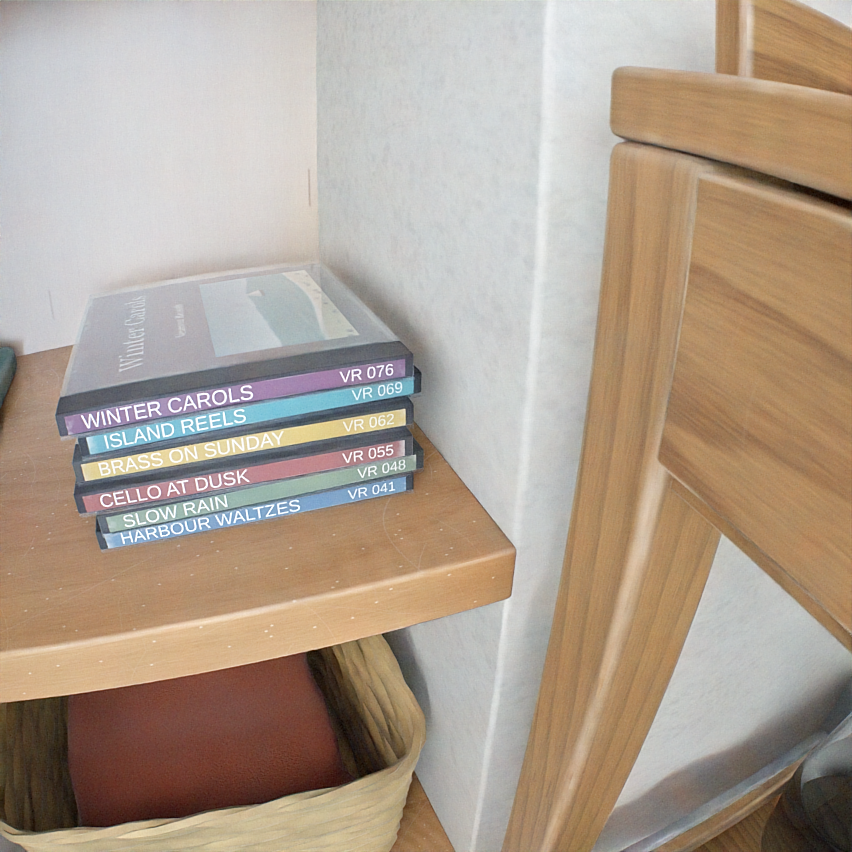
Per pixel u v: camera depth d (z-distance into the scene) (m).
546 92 0.169
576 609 0.171
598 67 0.169
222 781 0.354
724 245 0.096
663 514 0.138
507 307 0.217
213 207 0.413
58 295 0.396
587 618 0.166
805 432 0.088
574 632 0.173
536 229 0.190
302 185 0.430
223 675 0.424
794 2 0.110
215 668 0.214
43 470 0.276
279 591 0.217
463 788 0.359
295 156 0.418
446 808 0.406
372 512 0.258
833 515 0.084
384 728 0.395
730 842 0.390
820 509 0.086
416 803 0.443
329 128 0.383
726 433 0.104
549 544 0.251
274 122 0.401
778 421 0.093
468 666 0.313
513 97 0.185
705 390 0.108
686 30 0.172
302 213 0.439
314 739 0.385
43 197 0.362
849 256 0.073
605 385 0.143
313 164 0.425
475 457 0.263
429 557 0.235
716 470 0.108
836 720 0.567
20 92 0.320
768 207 0.085
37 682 0.189
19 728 0.350
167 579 0.219
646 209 0.118
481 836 0.363
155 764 0.351
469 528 0.250
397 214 0.297
